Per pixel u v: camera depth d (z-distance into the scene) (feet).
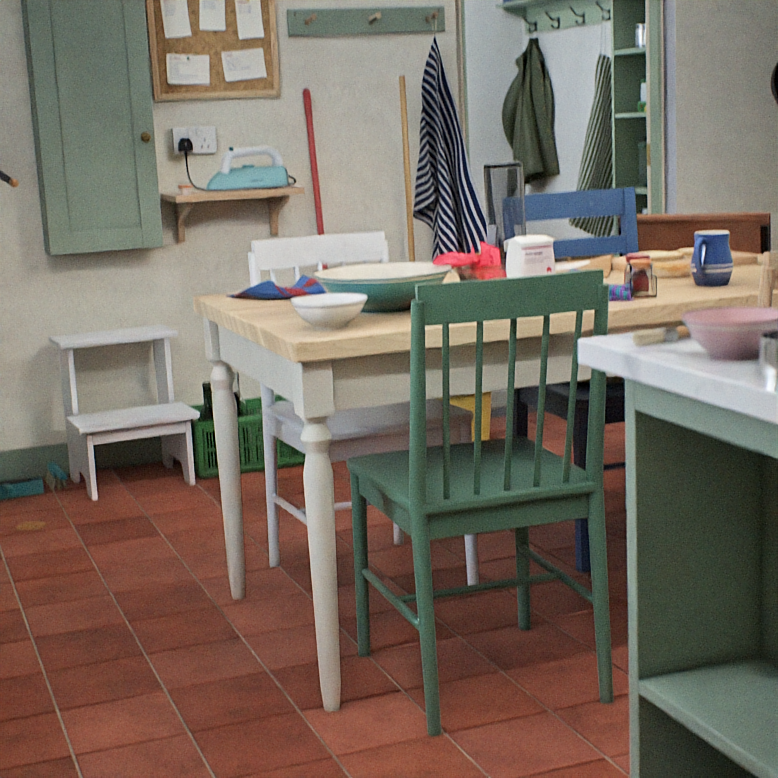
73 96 14.842
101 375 15.926
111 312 15.845
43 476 15.825
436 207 16.800
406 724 8.959
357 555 9.946
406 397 9.036
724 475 5.381
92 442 14.635
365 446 10.873
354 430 10.746
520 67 25.749
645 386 5.092
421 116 16.493
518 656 9.982
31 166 15.265
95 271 15.703
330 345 8.650
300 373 8.690
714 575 5.444
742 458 5.398
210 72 15.740
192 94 15.691
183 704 9.437
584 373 9.476
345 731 8.900
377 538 12.933
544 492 8.828
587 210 12.842
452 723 8.941
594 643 10.155
